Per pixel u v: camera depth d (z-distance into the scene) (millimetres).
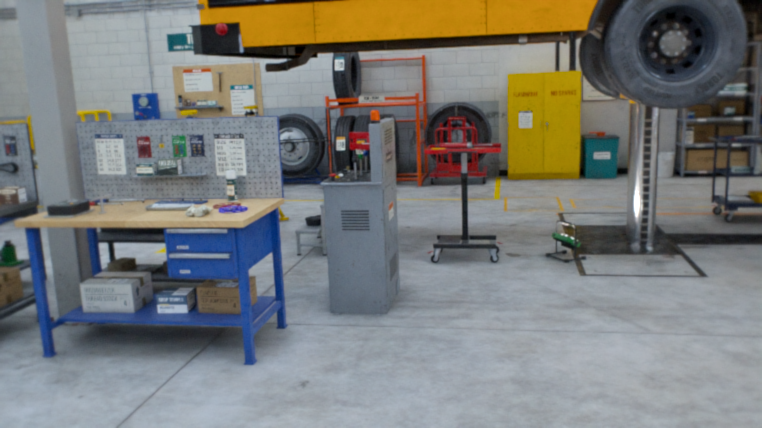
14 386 3989
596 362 3999
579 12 5391
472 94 11198
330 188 4838
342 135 10675
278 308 4655
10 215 4974
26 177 4945
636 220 6700
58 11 4725
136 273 4723
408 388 3762
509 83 10575
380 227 4831
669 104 5423
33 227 4247
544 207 8601
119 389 3894
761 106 10055
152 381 3982
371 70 11408
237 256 4030
